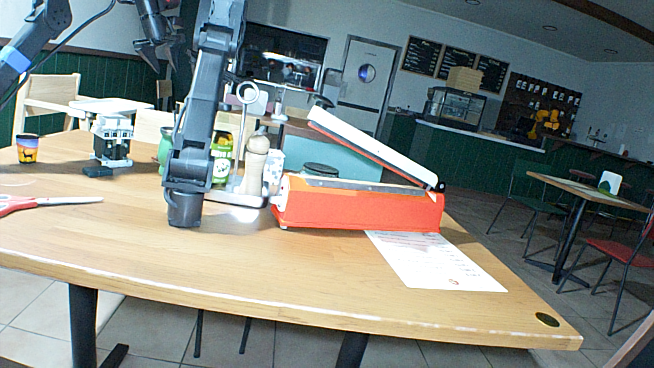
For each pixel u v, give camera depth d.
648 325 0.644
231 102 3.371
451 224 0.959
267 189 0.876
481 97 4.536
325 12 6.443
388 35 6.619
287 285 0.504
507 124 7.195
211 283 0.469
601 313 2.228
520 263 2.879
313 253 0.618
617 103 6.212
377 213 0.760
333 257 0.620
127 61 2.706
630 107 5.902
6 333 1.107
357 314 0.472
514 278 0.688
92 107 1.434
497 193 4.944
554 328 0.525
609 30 4.780
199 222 0.619
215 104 0.648
